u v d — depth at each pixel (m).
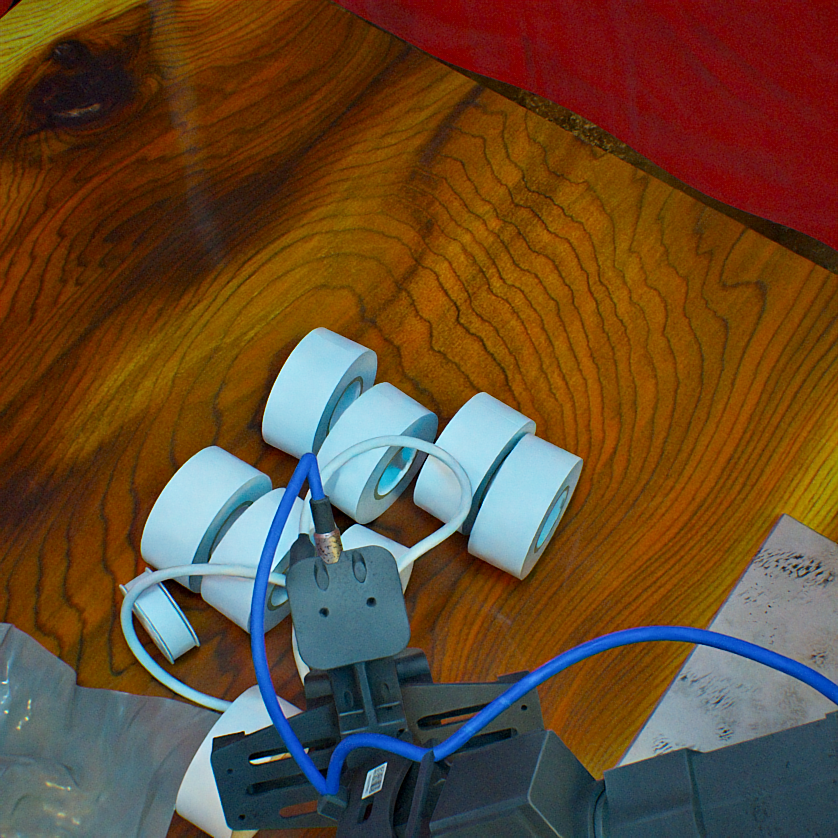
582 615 0.858
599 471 0.906
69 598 0.863
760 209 0.997
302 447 0.857
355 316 0.962
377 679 0.600
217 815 0.736
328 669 0.582
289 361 0.850
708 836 0.456
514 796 0.469
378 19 1.084
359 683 0.588
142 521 0.888
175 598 0.863
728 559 0.876
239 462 0.835
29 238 0.993
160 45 1.081
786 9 0.843
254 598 0.552
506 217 1.003
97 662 0.843
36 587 0.866
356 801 0.571
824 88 0.879
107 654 0.845
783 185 0.966
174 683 0.827
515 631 0.853
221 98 1.055
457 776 0.502
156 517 0.809
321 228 0.998
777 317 0.963
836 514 0.891
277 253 0.987
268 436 0.868
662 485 0.901
